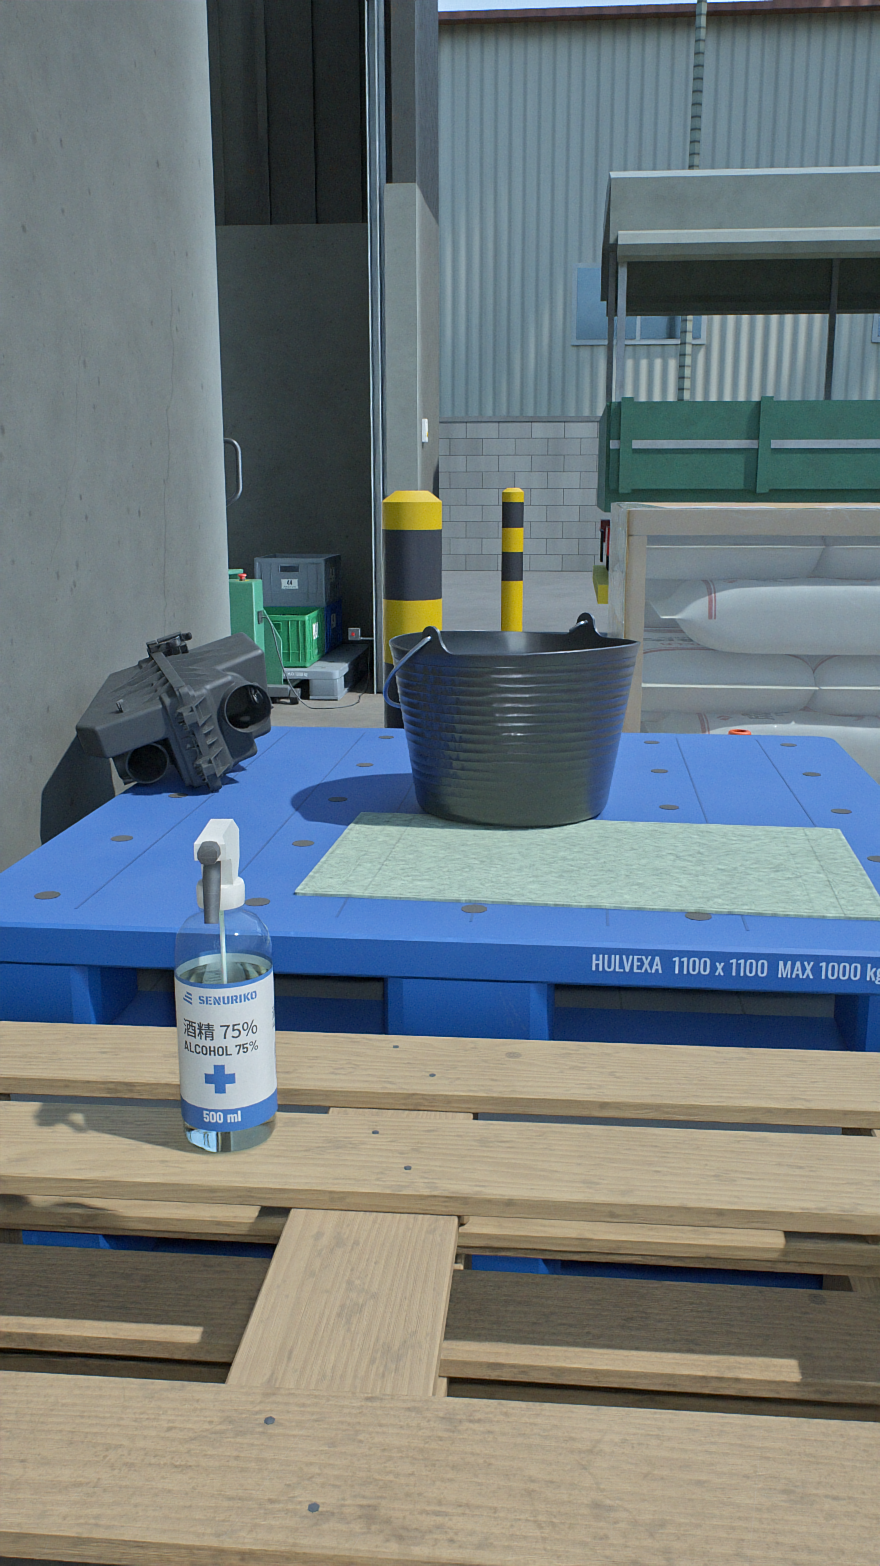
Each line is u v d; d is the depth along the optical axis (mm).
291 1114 1017
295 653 6355
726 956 1227
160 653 1962
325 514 7241
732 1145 969
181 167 2434
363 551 7268
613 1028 1353
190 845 1573
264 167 6871
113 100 2071
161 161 2316
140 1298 1007
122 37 2106
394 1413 689
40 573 1824
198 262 2556
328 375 7069
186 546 2515
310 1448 664
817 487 6500
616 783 1901
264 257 6960
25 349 1758
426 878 1428
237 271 6989
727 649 3085
